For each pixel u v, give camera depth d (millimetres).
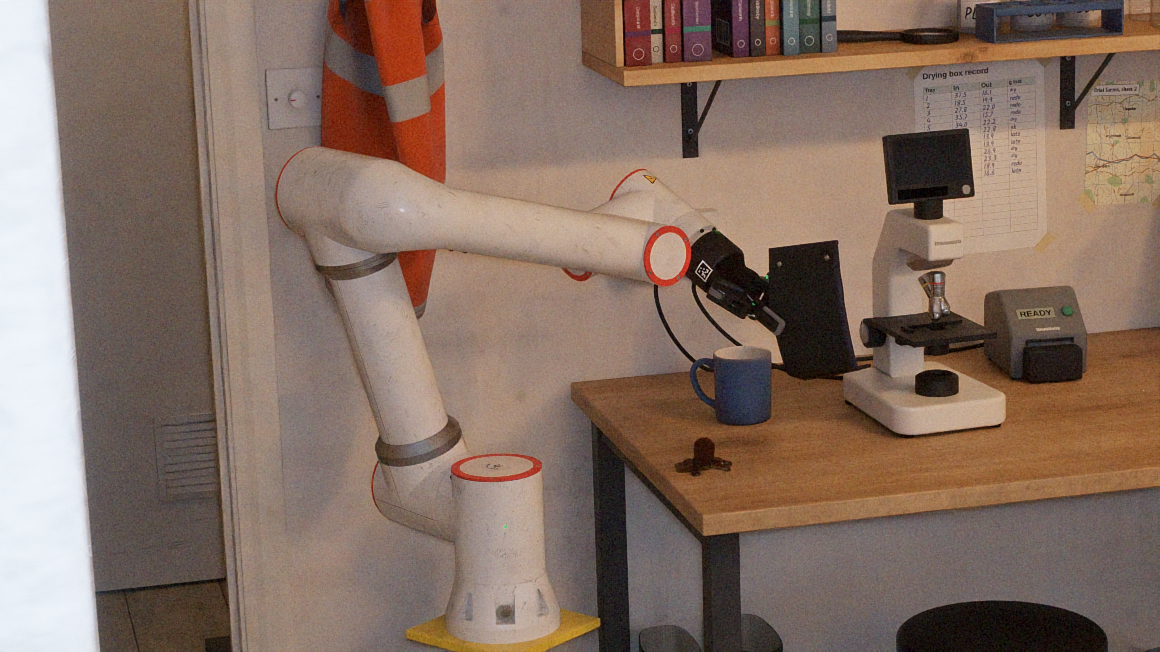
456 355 3950
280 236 3849
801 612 4175
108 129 5222
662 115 3945
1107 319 4190
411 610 4020
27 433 476
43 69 467
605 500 3949
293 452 3923
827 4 3763
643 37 3702
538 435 4008
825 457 3547
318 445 3930
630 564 4089
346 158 3304
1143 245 4177
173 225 5293
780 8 3757
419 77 3672
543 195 3929
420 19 3689
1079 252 4153
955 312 4126
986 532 4221
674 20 3719
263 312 3851
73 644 488
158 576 5442
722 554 3379
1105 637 3711
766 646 4060
